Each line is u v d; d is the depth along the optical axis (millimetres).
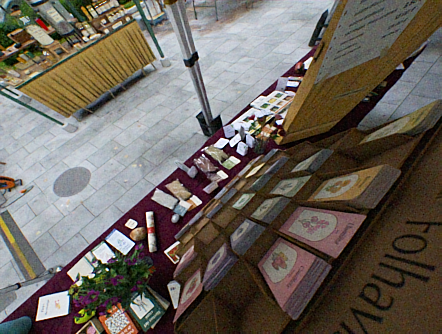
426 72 1893
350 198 211
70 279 840
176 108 2407
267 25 3032
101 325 718
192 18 3795
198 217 699
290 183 402
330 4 2970
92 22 2060
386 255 157
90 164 2193
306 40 2601
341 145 373
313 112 697
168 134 2189
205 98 1401
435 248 128
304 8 3073
